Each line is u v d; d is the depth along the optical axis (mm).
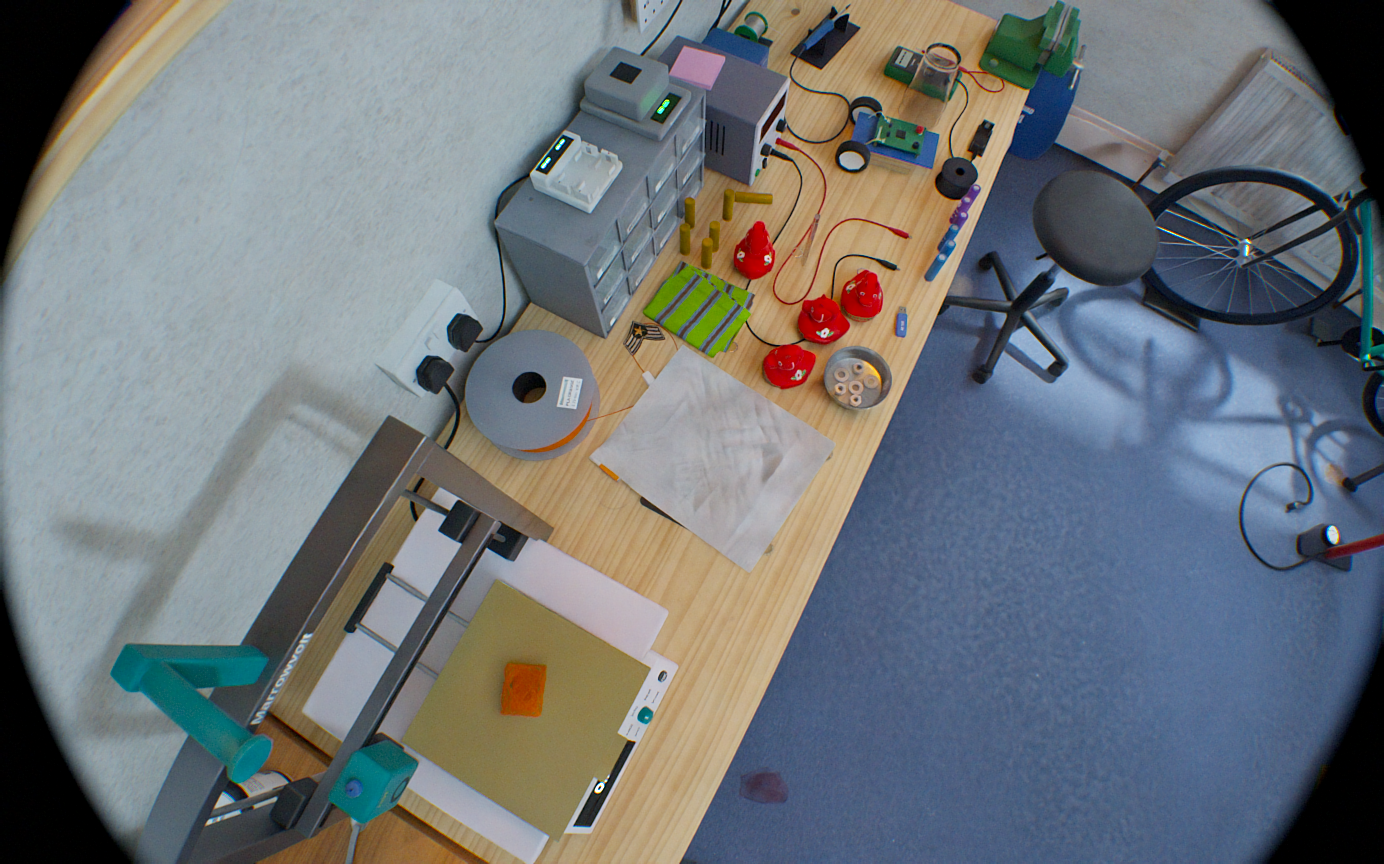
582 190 852
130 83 192
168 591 618
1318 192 1348
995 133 1203
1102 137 2083
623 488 971
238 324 569
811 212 1134
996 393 1889
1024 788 1542
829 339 1022
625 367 1035
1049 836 1502
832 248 1111
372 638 842
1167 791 1529
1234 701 1600
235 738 307
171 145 425
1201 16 1554
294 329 641
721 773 847
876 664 1643
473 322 855
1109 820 1511
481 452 987
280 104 499
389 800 569
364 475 473
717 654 897
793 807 1532
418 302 822
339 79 542
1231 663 1635
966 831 1511
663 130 885
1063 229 1418
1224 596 1696
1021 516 1771
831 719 1600
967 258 2038
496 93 760
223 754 301
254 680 420
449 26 632
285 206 557
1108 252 1402
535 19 753
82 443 458
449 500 904
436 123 691
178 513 592
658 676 850
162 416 529
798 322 1030
